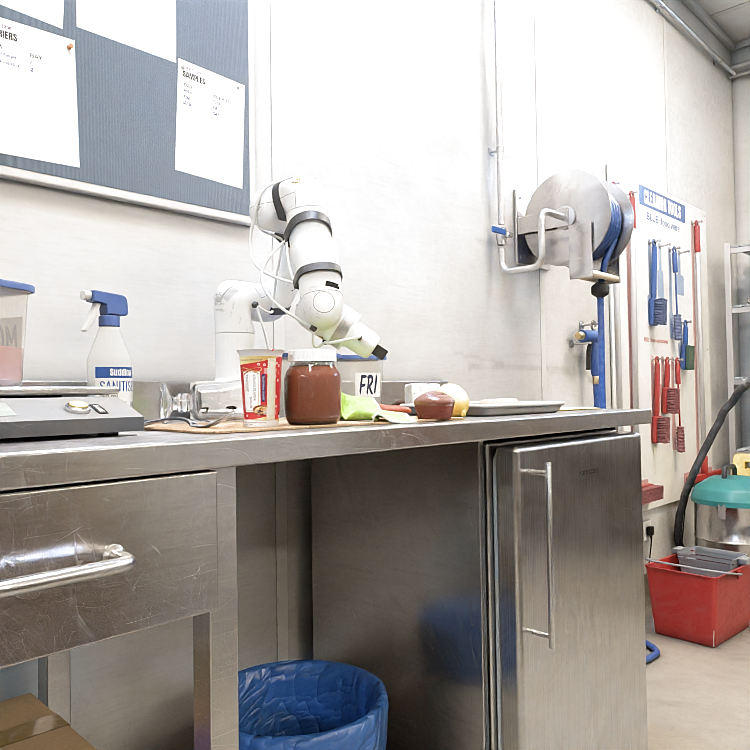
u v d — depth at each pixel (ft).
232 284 4.637
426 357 6.863
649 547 10.484
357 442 3.211
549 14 8.784
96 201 4.518
